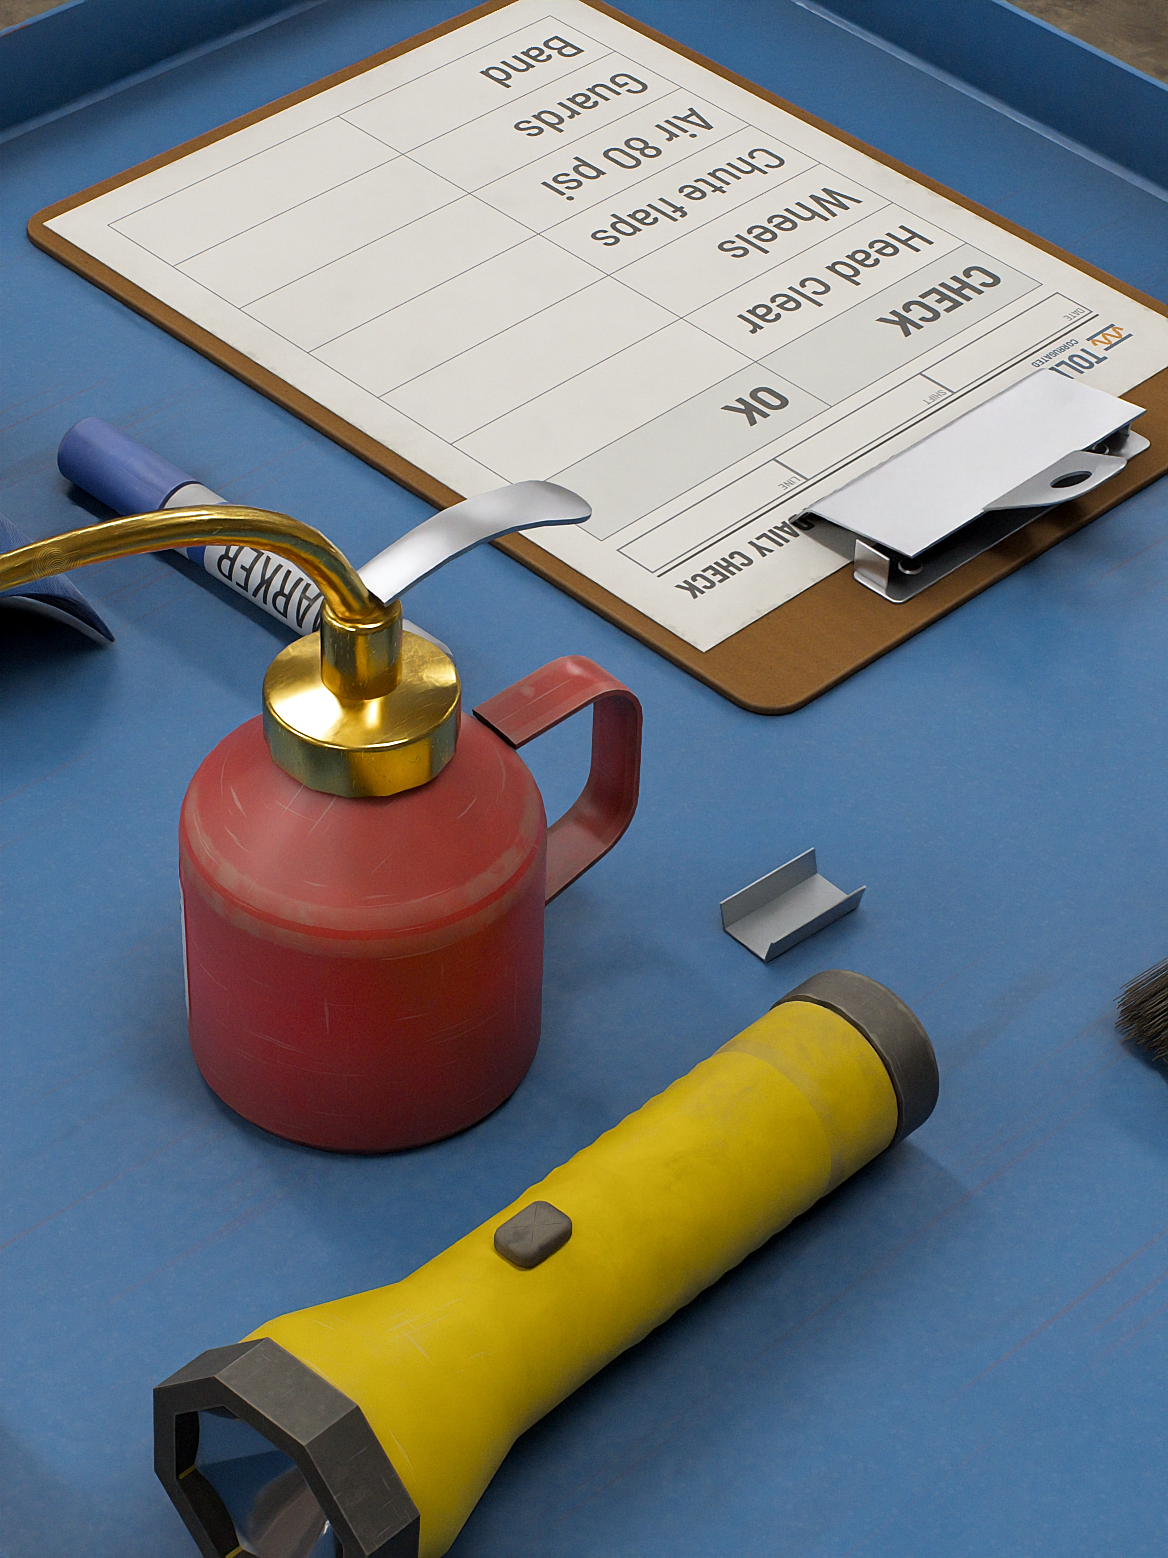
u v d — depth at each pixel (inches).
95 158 47.92
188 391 44.29
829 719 40.28
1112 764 39.88
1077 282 46.27
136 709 40.06
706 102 49.07
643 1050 36.57
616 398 44.19
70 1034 36.49
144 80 49.33
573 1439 33.04
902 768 39.73
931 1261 34.69
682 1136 33.30
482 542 33.43
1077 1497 32.73
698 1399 33.41
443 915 33.72
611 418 43.90
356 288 45.70
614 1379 33.55
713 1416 33.28
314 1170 35.29
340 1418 30.05
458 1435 30.77
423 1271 32.11
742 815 39.11
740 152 48.21
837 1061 34.23
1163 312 45.88
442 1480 30.57
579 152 48.09
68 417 43.84
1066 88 48.49
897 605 41.54
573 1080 36.25
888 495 42.27
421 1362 30.83
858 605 41.52
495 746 34.93
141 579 41.68
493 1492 32.59
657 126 48.60
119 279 45.72
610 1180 32.81
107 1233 34.63
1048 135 48.98
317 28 50.43
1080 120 48.56
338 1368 30.49
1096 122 48.37
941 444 43.06
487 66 49.56
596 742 36.96
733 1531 32.36
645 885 38.29
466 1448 30.85
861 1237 34.88
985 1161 35.63
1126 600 41.93
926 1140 35.80
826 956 37.61
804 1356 33.81
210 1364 30.81
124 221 46.62
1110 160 48.46
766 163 48.03
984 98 49.58
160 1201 34.94
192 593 41.52
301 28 50.42
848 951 37.67
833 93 49.61
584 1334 32.08
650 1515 32.46
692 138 48.42
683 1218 32.85
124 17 48.68
